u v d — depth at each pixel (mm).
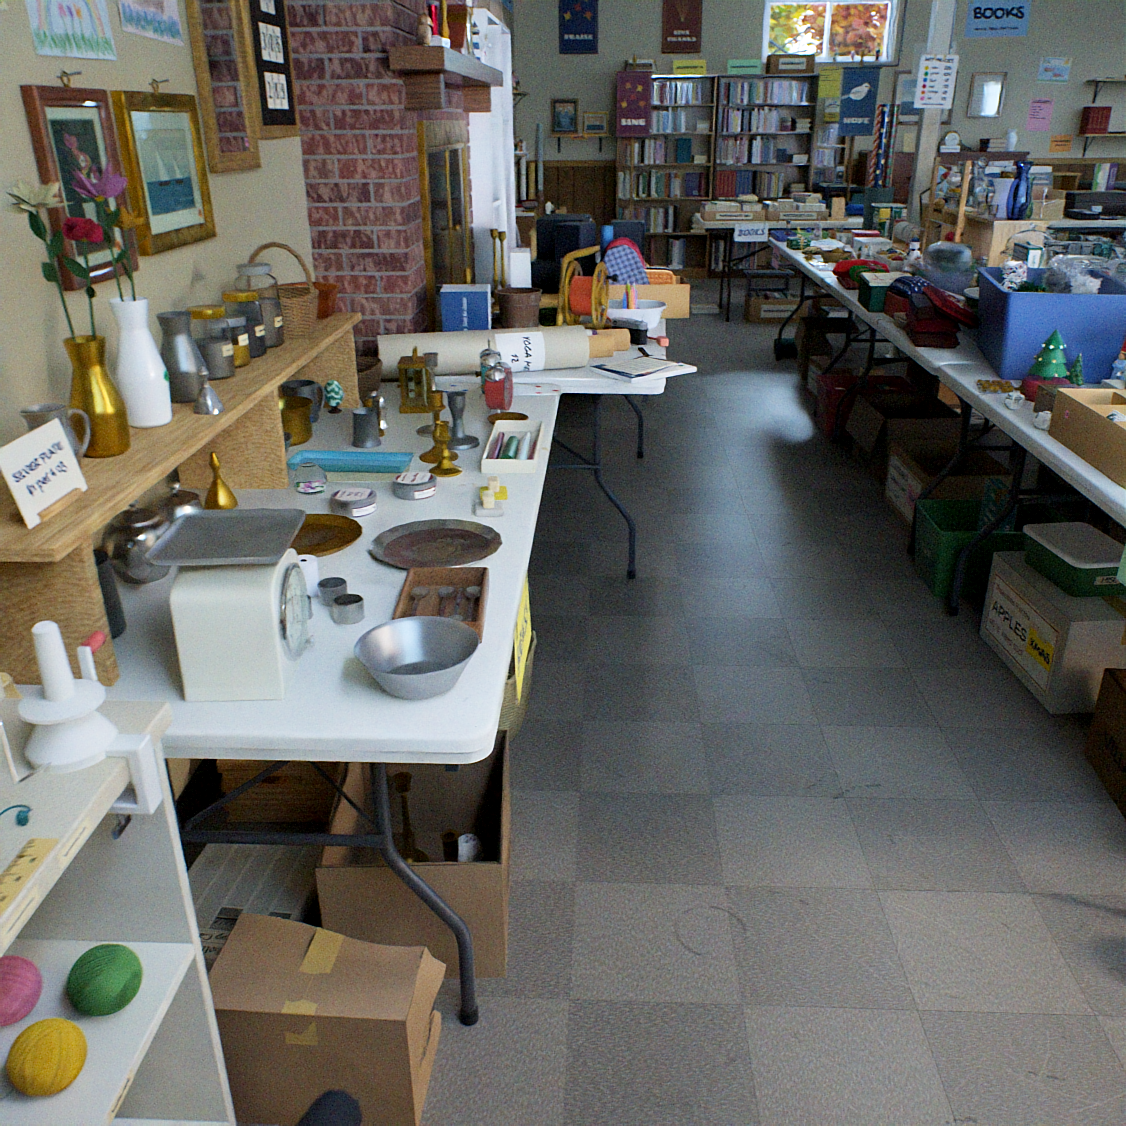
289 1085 1537
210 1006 1393
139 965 1238
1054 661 2624
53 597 1300
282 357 2136
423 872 1742
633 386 2941
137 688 1347
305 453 2245
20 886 907
